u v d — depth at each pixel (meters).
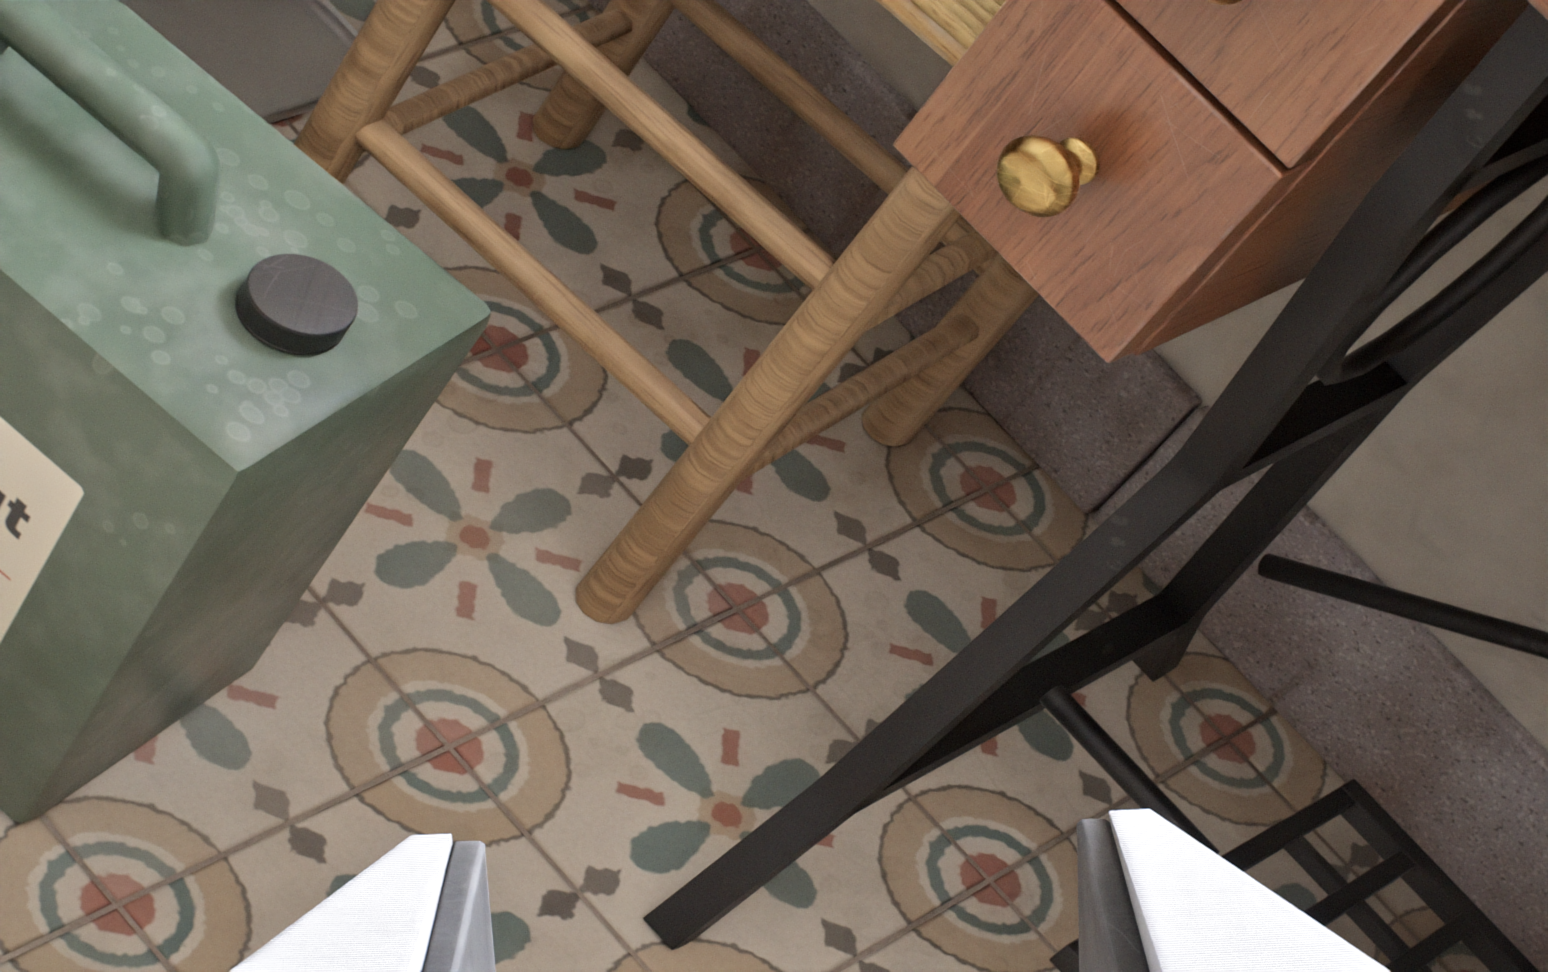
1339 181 1.323
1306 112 1.244
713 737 1.786
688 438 1.704
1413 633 1.881
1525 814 1.877
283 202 1.459
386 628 1.742
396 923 0.201
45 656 1.492
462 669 1.746
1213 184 1.283
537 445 1.862
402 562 1.773
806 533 1.904
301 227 1.454
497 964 1.643
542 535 1.824
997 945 1.776
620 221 1.998
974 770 1.845
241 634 1.598
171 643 1.501
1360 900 1.749
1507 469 1.815
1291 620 1.933
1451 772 1.900
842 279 1.590
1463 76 1.302
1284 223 1.326
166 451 1.374
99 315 1.378
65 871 1.576
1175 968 0.188
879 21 1.979
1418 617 1.768
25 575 1.469
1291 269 1.407
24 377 1.399
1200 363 1.922
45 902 1.561
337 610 1.737
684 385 1.936
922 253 1.568
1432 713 1.893
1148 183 1.303
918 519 1.948
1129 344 1.343
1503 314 1.779
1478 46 1.275
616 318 1.947
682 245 2.007
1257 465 1.536
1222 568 1.777
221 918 1.595
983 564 1.945
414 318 1.448
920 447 1.983
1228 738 1.940
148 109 1.398
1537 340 1.772
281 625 1.651
